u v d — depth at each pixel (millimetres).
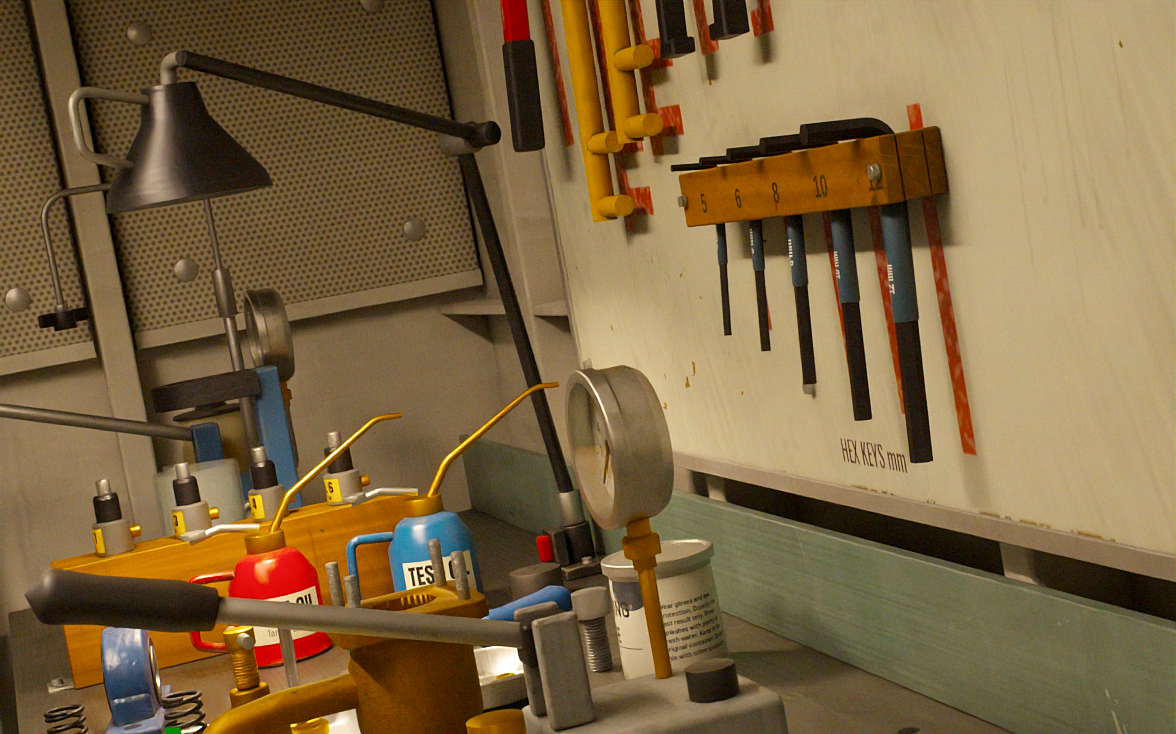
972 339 1210
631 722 1079
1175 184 981
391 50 2736
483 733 1086
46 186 2611
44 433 2645
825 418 1448
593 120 1764
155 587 1039
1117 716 1170
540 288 2315
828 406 1439
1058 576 1276
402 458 2781
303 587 1936
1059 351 1115
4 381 2630
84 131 2585
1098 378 1082
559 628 1085
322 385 2747
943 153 1200
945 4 1164
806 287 1372
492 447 2550
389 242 2740
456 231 2766
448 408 2798
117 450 2672
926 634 1398
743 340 1576
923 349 1275
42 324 2257
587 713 1091
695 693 1093
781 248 1466
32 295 2609
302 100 2703
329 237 2716
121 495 2674
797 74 1381
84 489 2661
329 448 2088
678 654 1585
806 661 1579
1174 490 1033
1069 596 1209
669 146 1654
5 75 2595
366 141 2728
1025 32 1086
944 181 1199
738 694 1097
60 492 2652
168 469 2375
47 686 2040
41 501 2646
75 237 2651
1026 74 1093
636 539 1151
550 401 2321
